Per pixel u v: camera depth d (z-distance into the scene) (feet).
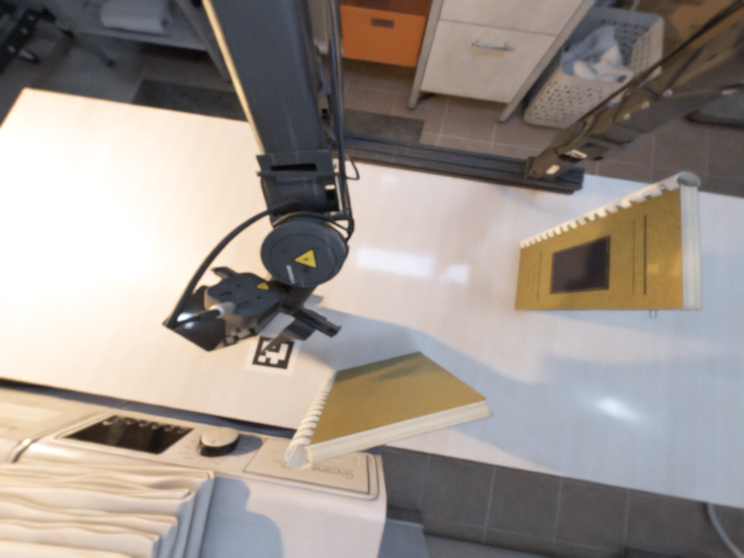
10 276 1.514
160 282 1.515
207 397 1.404
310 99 0.534
